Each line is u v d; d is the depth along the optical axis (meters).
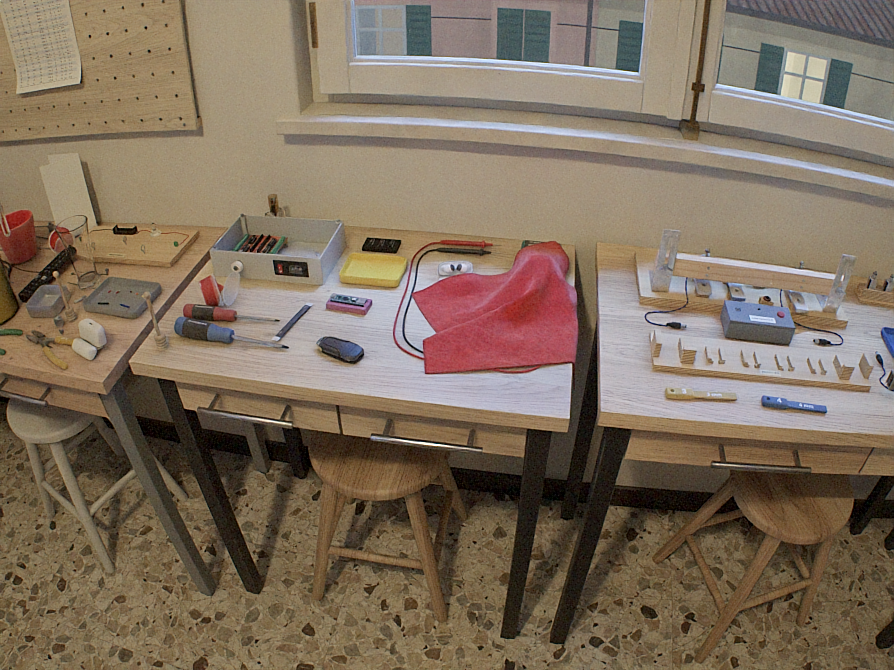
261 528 1.649
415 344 1.024
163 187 1.347
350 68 1.151
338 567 1.560
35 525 1.594
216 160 1.285
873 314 1.051
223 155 1.275
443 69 1.125
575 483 1.571
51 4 1.072
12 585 1.425
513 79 1.115
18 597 1.399
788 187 1.099
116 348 1.048
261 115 1.208
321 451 1.282
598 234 1.243
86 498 1.692
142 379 1.757
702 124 1.138
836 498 1.140
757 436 0.854
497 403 0.919
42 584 1.442
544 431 0.958
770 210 1.136
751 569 1.174
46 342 1.050
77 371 0.999
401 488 1.211
